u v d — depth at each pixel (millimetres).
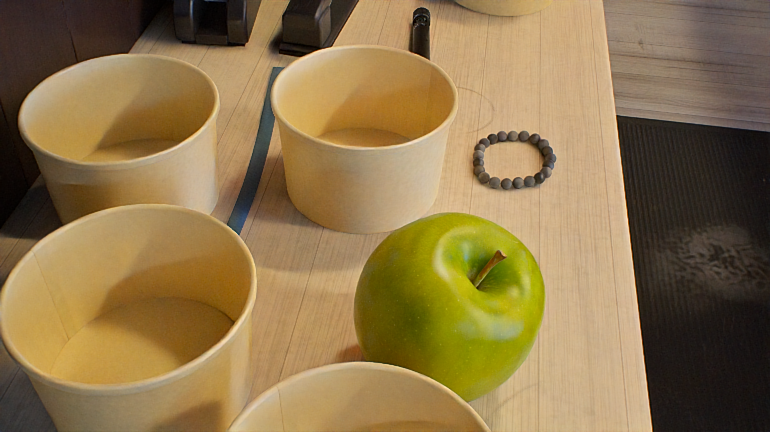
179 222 423
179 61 525
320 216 514
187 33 667
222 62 660
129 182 461
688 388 1534
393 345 370
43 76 536
